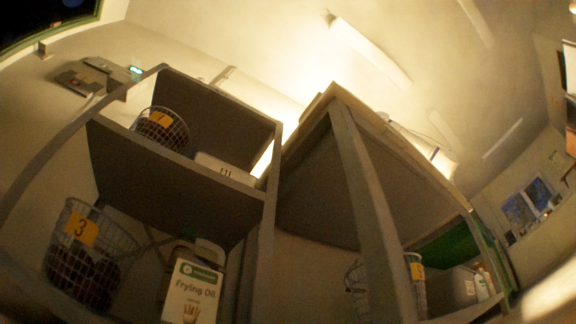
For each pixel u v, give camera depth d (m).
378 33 1.877
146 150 0.436
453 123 2.591
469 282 0.639
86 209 0.543
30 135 0.432
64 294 0.168
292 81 2.326
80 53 0.888
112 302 0.281
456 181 3.472
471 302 0.557
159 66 0.657
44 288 0.119
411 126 2.687
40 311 0.160
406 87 2.196
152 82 1.232
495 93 2.129
